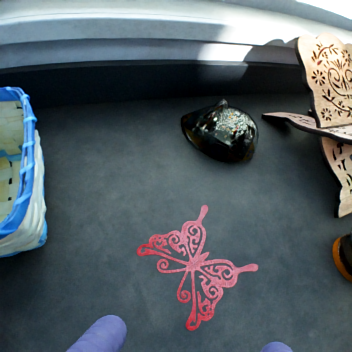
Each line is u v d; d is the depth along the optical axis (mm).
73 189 306
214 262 280
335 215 354
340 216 350
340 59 395
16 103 243
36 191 211
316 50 371
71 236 268
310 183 394
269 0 482
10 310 206
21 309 209
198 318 238
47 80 348
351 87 404
